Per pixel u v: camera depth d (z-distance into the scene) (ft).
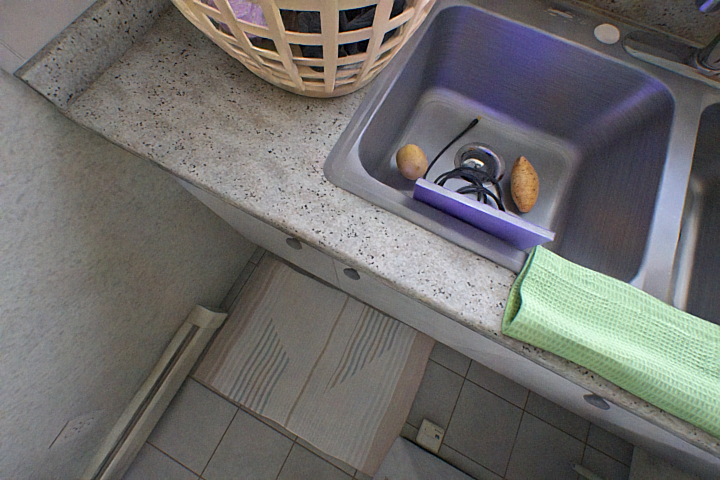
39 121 1.356
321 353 3.853
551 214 1.950
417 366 3.819
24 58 1.201
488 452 3.578
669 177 1.342
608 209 1.560
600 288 1.162
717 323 1.466
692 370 1.064
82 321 2.084
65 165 1.536
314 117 1.400
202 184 1.291
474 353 2.844
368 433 3.589
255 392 3.683
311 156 1.335
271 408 3.630
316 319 3.982
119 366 2.683
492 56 1.827
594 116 1.843
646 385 1.012
